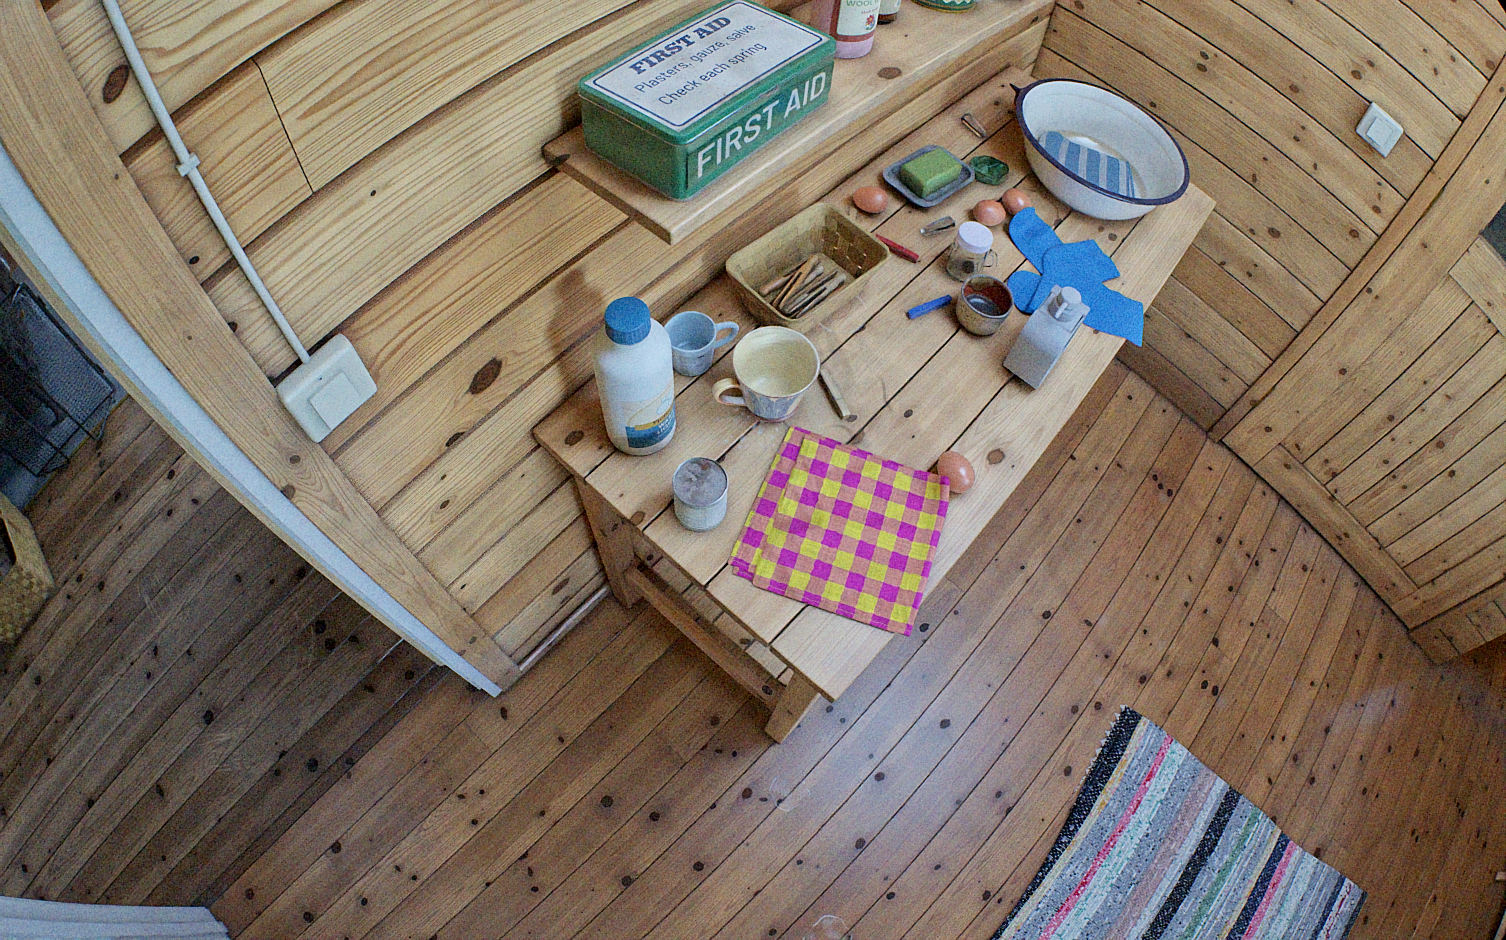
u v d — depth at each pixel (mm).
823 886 1421
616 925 1370
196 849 1339
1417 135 937
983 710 1586
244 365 554
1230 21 1107
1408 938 1254
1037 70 1544
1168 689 1606
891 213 1208
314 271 571
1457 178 915
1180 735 1558
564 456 1003
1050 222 1224
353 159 528
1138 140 1268
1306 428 1630
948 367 1084
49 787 1330
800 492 988
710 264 1098
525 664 1554
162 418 642
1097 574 1726
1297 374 1552
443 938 1328
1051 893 1405
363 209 571
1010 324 1123
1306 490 1734
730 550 958
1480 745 1491
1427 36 781
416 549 980
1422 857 1361
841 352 1086
